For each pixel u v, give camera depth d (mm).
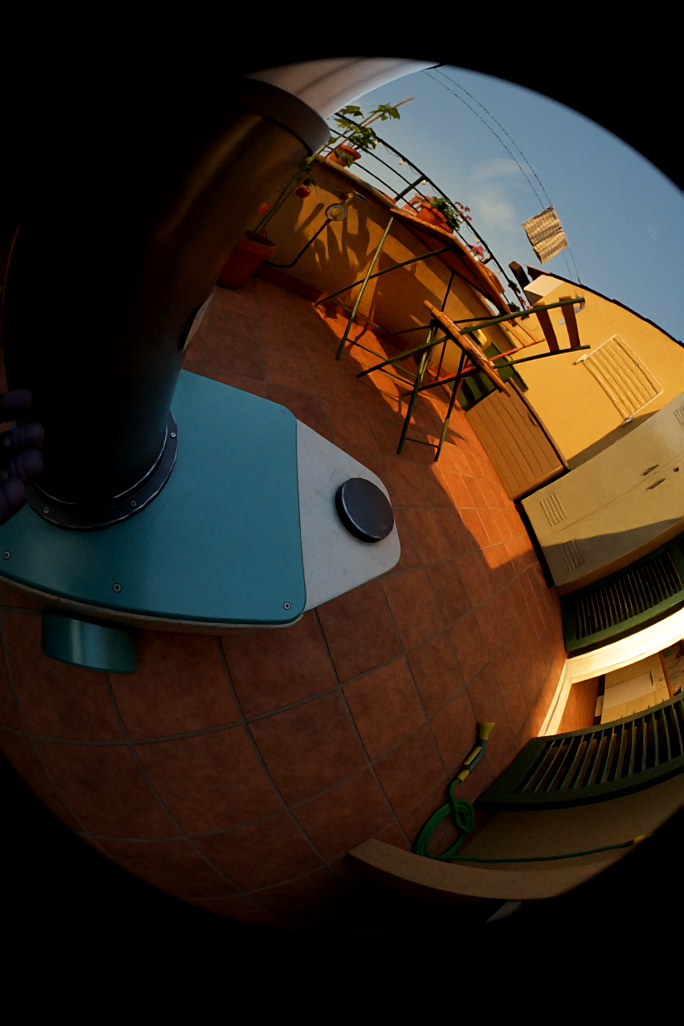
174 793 165
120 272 52
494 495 1625
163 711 248
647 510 1119
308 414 799
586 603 1524
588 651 1298
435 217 803
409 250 1159
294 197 724
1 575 74
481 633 845
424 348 893
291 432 385
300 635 469
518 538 1591
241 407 343
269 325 914
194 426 281
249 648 396
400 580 715
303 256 1067
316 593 294
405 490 943
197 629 232
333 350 1144
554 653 1254
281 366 831
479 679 720
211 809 180
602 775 251
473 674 714
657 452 1057
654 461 1078
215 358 650
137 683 246
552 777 390
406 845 265
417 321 1698
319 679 442
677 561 991
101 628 183
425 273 1330
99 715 172
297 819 239
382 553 394
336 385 995
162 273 70
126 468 166
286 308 1085
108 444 129
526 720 774
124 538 181
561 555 1557
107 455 136
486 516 1355
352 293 1378
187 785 190
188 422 277
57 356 58
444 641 707
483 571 1057
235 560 248
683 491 908
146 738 203
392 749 435
